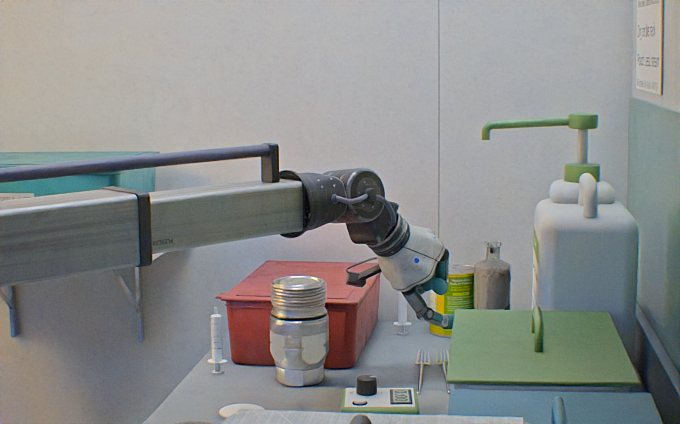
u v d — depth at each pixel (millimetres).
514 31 1744
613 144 1749
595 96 1742
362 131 1799
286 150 1820
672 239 1317
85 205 1108
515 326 1293
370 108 1792
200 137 1836
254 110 1817
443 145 1785
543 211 1456
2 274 1050
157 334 1896
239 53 1807
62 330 1919
